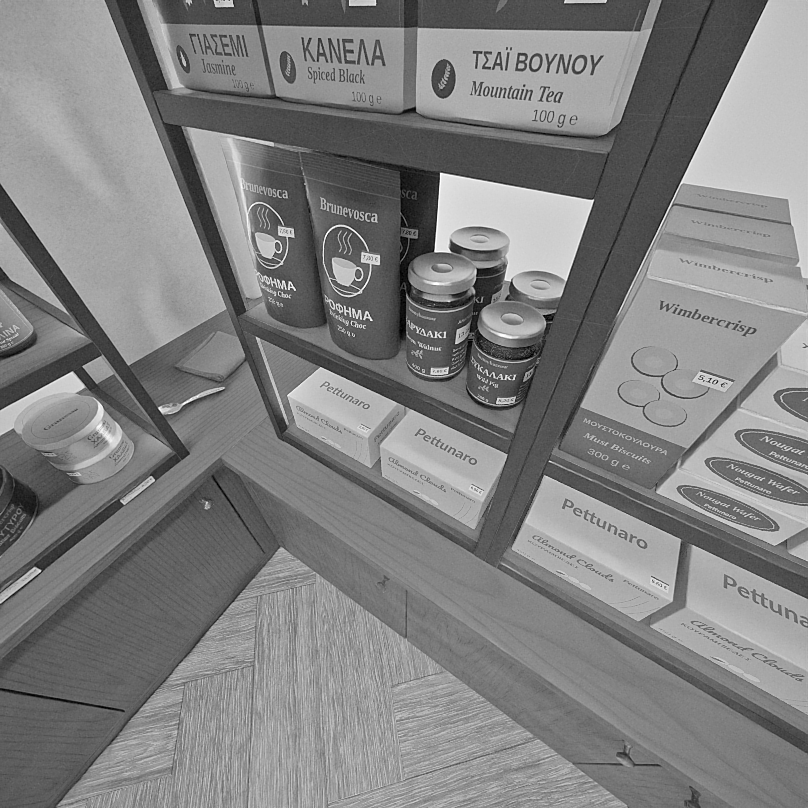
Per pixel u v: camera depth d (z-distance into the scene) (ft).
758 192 1.356
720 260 0.882
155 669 2.868
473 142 0.805
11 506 1.996
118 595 2.305
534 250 1.914
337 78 0.953
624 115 0.648
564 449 1.292
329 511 2.232
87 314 1.717
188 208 1.517
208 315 3.627
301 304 1.686
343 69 0.932
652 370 0.958
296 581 3.715
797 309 0.738
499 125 0.827
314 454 2.430
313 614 3.511
